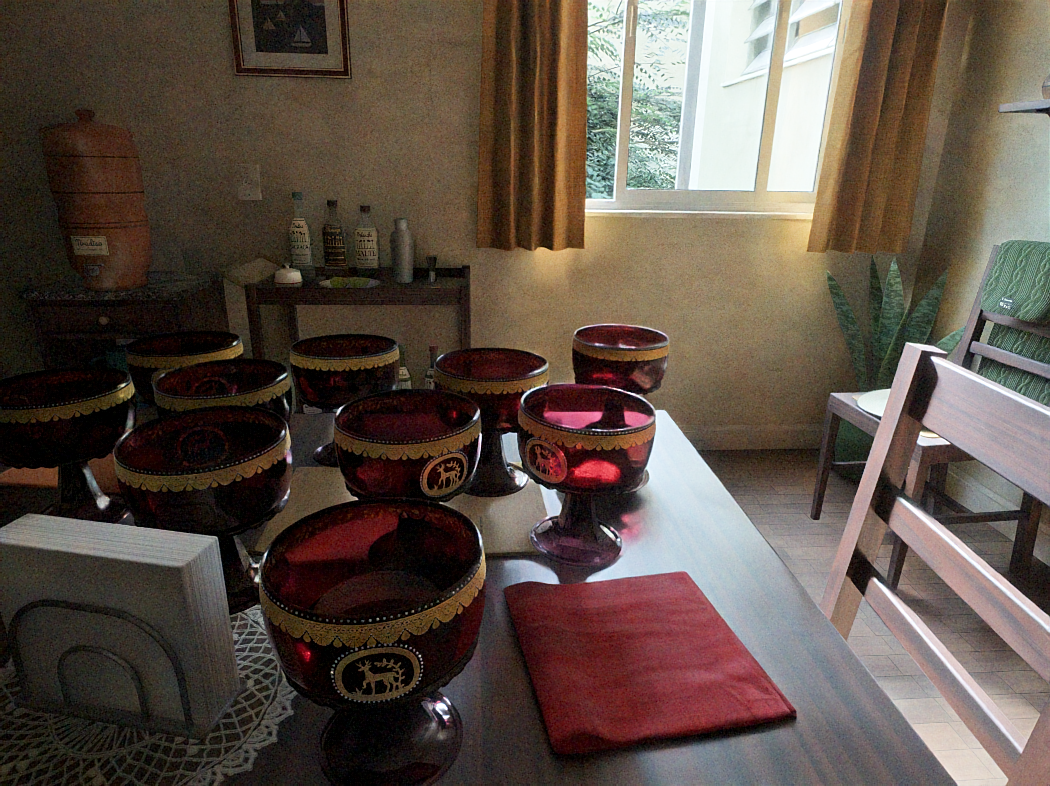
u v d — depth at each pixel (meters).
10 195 2.297
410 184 2.384
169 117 2.255
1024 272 1.856
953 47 2.372
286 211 2.382
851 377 2.765
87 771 0.416
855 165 2.398
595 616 0.564
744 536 0.699
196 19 2.168
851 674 0.510
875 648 1.659
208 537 0.437
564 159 2.289
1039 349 1.898
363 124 2.308
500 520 0.713
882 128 2.369
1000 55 2.210
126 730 0.448
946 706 1.483
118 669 0.444
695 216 2.479
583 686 0.478
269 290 1.990
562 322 2.594
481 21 2.232
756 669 0.508
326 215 2.397
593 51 7.166
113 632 0.434
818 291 2.632
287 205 2.376
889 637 1.700
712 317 2.634
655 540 0.688
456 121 2.328
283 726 0.453
